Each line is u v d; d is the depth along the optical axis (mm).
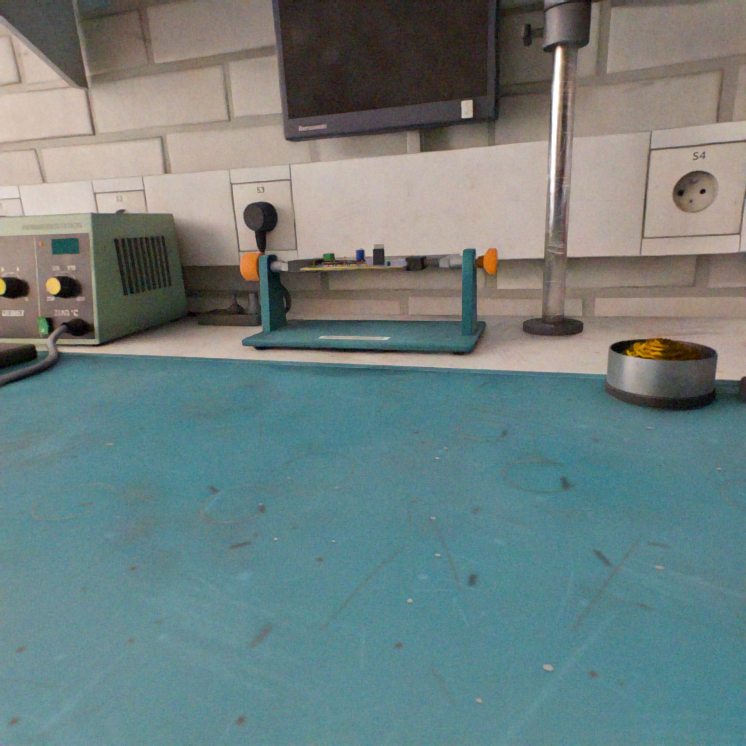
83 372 472
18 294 599
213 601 176
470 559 190
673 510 215
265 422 331
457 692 138
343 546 201
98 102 767
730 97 542
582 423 306
